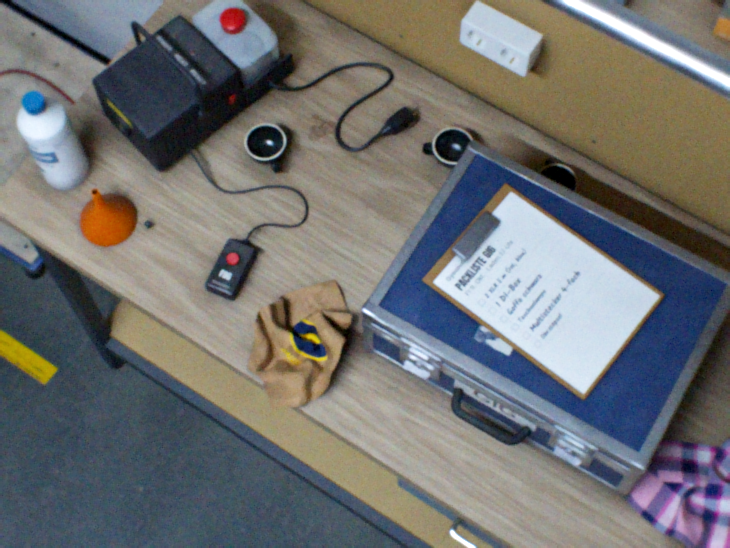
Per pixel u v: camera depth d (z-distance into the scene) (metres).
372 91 2.345
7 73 3.178
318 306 2.156
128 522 2.899
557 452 1.969
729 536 1.982
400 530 2.713
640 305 1.964
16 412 3.013
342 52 2.382
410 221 2.231
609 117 2.135
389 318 1.966
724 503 1.984
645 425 1.891
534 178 2.066
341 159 2.286
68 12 3.229
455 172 2.072
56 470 2.952
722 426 2.067
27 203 2.256
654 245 2.014
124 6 2.989
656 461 2.042
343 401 2.093
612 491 2.024
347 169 2.277
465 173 2.074
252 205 2.249
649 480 2.029
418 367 2.024
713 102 1.933
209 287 2.155
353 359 2.124
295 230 2.227
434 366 1.990
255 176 2.273
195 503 2.915
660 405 1.903
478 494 2.025
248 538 2.880
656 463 2.041
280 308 2.117
